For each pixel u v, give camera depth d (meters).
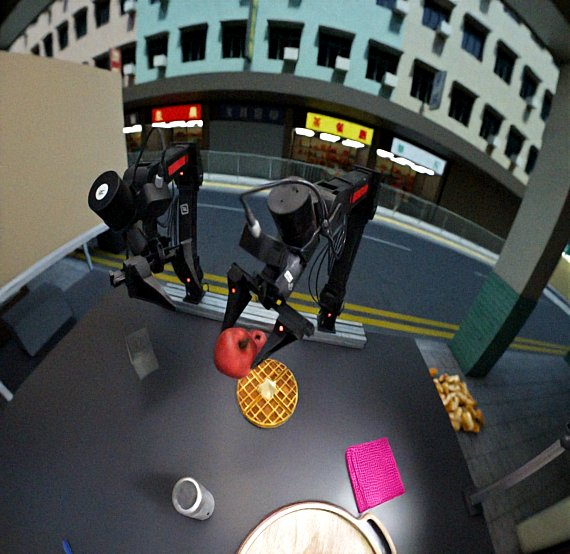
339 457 0.382
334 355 0.621
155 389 0.431
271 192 0.247
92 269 1.537
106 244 2.431
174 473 0.305
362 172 0.414
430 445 0.394
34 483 0.162
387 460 0.368
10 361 0.609
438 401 0.500
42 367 0.342
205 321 0.650
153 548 0.195
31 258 0.517
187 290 0.628
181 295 0.669
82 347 0.444
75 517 0.170
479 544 0.190
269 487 0.324
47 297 0.840
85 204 0.806
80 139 0.669
